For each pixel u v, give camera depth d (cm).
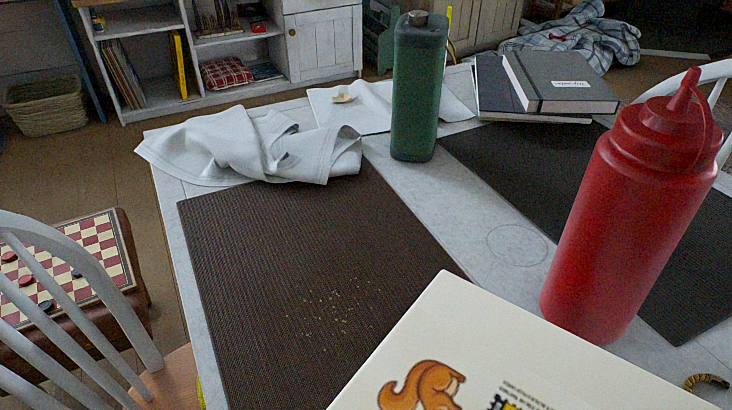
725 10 332.3
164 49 252.4
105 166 204.6
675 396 12.3
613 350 47.9
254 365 46.4
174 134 77.3
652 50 300.7
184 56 259.0
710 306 52.0
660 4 331.1
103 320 97.8
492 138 79.4
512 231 61.8
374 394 12.3
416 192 68.3
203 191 68.5
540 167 72.8
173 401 74.9
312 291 53.7
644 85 265.8
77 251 66.1
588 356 13.2
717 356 47.3
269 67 265.7
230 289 53.9
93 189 191.8
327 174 68.8
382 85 95.7
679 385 44.9
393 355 13.2
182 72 229.6
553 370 12.8
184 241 60.4
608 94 77.4
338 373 45.7
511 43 275.2
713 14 355.4
